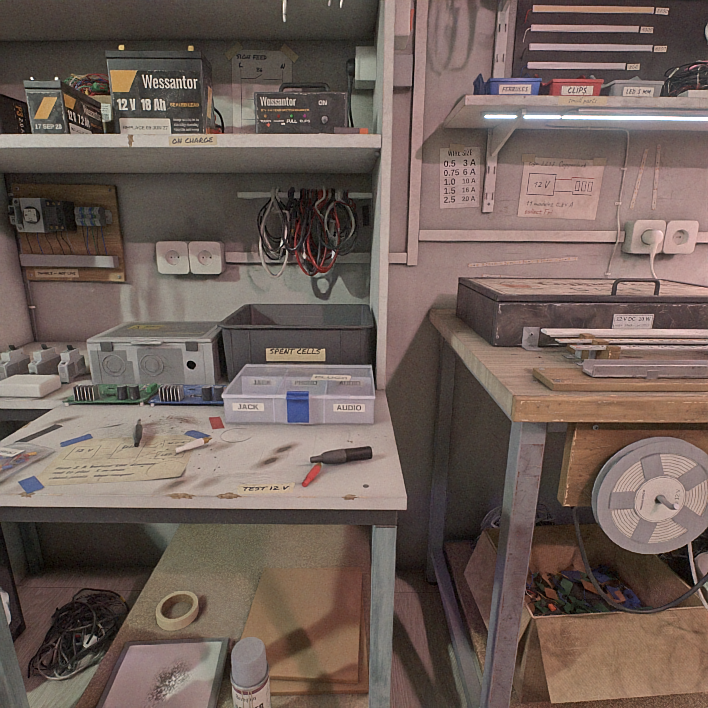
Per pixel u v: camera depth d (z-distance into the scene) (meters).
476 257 1.241
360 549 1.305
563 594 1.089
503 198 1.200
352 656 0.950
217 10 0.945
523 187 1.191
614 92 0.945
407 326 1.294
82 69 1.117
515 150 1.168
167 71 0.868
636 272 1.250
